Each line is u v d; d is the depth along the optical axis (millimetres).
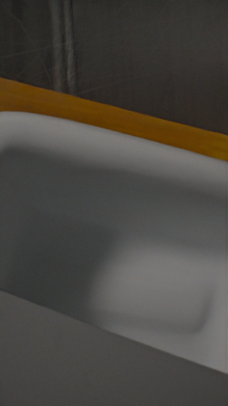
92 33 179
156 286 165
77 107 141
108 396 61
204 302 169
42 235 158
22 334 66
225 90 191
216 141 150
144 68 184
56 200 150
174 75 187
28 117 127
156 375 68
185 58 187
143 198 145
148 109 186
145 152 133
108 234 162
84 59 179
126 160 133
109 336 72
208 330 173
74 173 136
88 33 178
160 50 184
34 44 175
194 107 190
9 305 70
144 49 183
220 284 172
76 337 69
